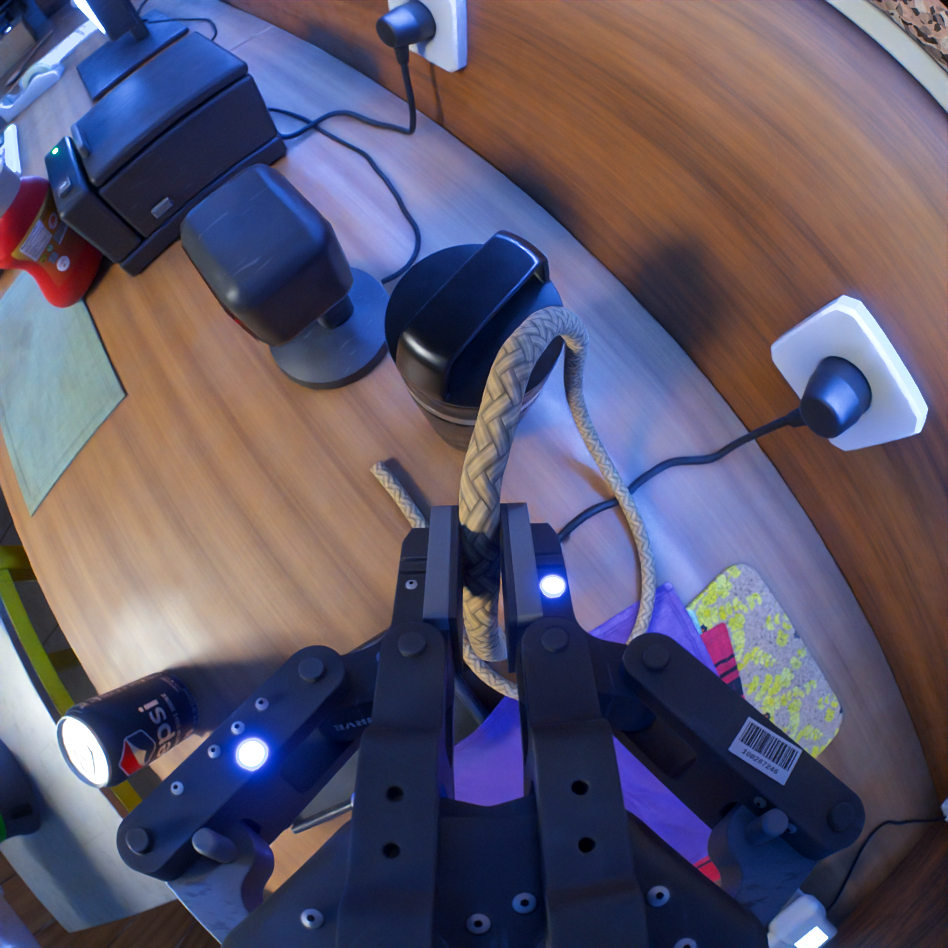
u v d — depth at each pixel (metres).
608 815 0.054
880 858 0.291
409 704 0.076
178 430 0.342
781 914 0.250
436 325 0.164
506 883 0.052
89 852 0.306
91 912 0.291
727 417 0.343
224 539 0.333
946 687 0.243
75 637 0.323
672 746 0.083
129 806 0.339
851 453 0.249
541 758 0.063
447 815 0.062
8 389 0.345
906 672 0.298
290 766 0.083
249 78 0.262
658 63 0.166
